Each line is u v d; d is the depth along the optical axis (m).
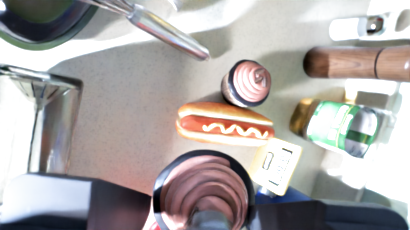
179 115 0.332
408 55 0.291
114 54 0.288
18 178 0.082
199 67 0.340
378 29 0.368
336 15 0.439
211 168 0.147
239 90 0.318
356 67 0.346
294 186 0.487
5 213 0.082
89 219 0.083
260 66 0.316
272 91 0.408
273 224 0.119
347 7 0.448
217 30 0.340
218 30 0.341
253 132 0.346
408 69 0.291
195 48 0.302
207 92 0.354
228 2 0.338
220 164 0.154
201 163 0.152
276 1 0.373
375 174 0.431
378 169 0.429
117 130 0.308
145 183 0.341
